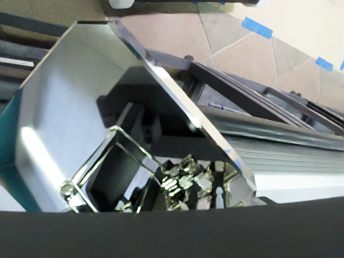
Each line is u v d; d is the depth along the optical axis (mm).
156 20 1080
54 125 112
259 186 297
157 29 1100
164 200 109
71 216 53
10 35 868
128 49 98
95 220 51
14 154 120
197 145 107
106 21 97
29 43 910
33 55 803
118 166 115
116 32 97
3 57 756
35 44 921
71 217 52
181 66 1061
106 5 970
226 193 111
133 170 114
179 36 1156
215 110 316
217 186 112
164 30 1115
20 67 712
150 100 103
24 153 119
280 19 1344
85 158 115
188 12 1123
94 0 943
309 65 1603
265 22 1312
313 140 401
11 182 126
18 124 115
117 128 109
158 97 103
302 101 1492
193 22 1153
